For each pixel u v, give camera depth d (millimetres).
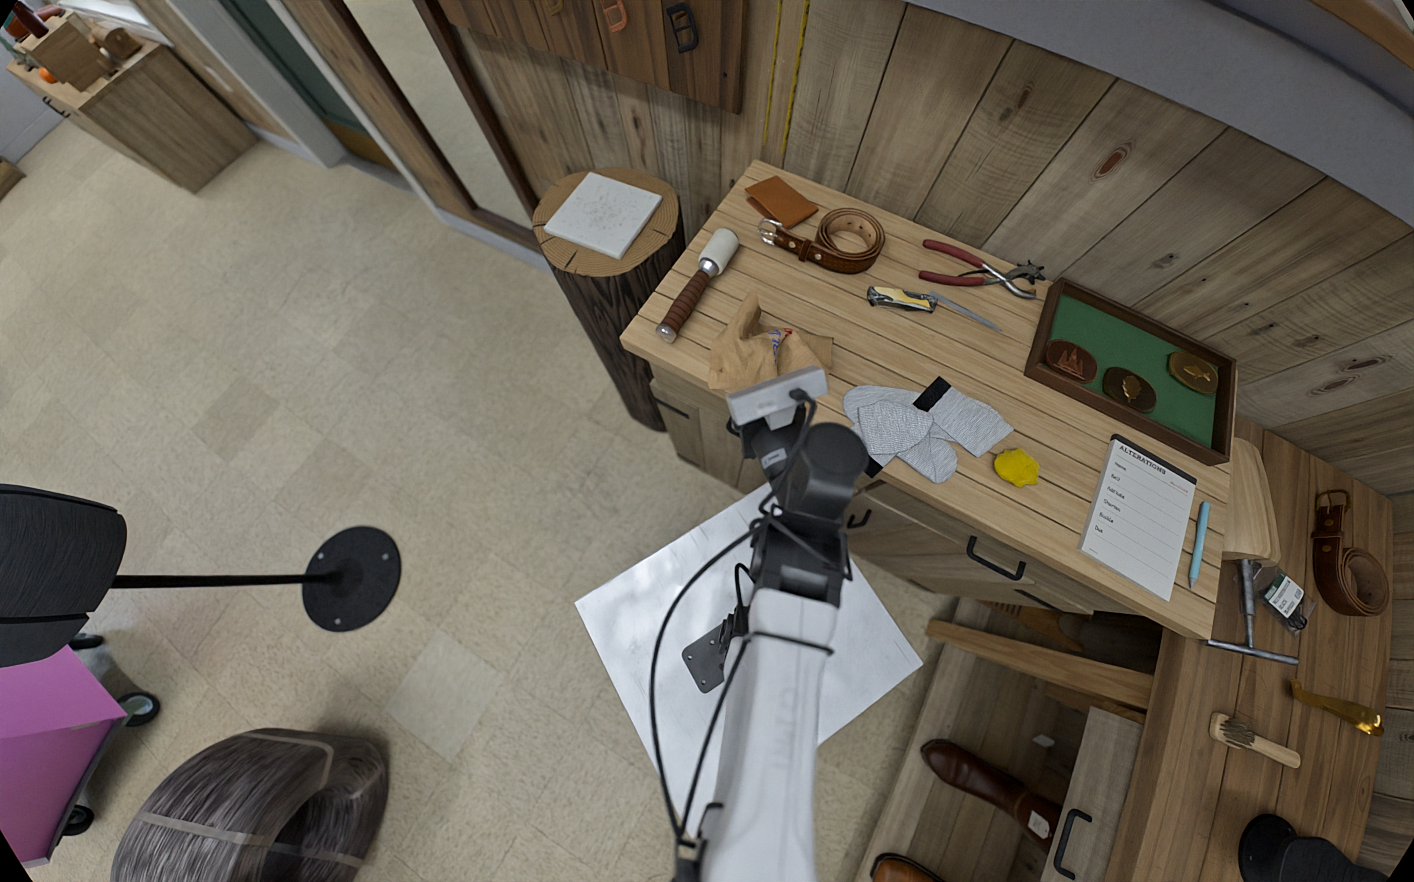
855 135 660
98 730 997
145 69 1593
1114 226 574
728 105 687
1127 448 567
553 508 1431
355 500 1434
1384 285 436
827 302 657
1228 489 555
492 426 1534
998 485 557
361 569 1323
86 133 2221
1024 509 546
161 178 2031
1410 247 390
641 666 571
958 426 577
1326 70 323
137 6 1419
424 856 1084
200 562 1350
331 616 1283
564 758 1178
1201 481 559
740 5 545
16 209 2006
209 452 1491
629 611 596
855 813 1134
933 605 1329
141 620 1278
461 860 1084
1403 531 605
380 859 1077
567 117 939
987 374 615
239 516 1409
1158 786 496
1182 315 625
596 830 1117
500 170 1220
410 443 1509
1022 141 548
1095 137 499
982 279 659
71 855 1010
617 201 740
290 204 1935
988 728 1089
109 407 1554
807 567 317
